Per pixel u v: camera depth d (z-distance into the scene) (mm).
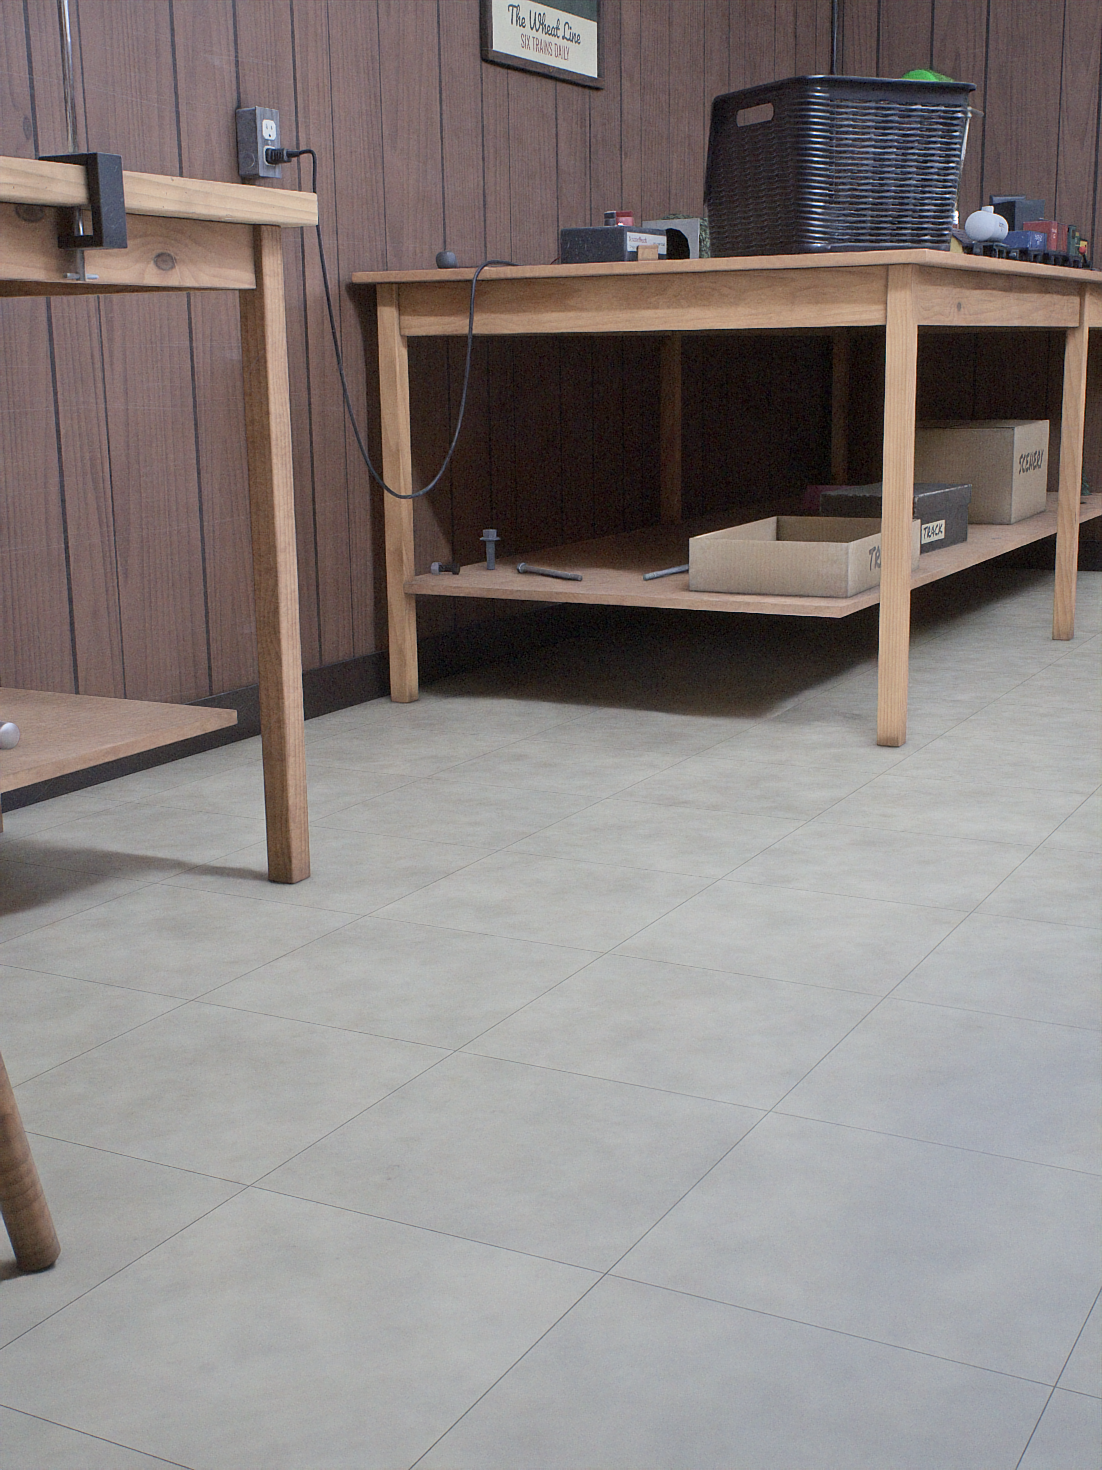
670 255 4179
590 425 4052
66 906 2122
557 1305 1219
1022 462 4204
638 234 3186
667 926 2012
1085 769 2725
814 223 2840
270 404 2076
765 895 2121
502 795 2619
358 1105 1546
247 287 2041
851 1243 1297
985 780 2665
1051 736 2957
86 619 2688
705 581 3089
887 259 2725
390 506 3257
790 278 2843
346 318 3202
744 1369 1140
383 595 3377
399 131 3299
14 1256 1299
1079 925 1996
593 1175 1409
